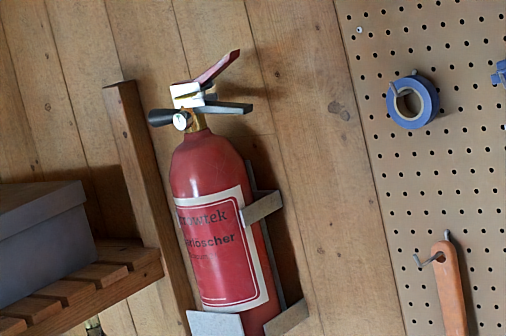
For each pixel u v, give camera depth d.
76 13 1.506
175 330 1.535
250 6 1.284
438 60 1.105
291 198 1.348
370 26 1.148
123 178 1.560
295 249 1.374
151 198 1.480
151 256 1.476
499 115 1.077
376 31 1.145
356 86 1.190
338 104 1.246
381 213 1.260
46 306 1.324
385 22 1.133
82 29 1.509
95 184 1.611
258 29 1.289
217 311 1.328
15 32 1.620
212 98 1.297
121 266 1.435
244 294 1.314
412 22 1.110
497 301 1.157
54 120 1.626
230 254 1.301
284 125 1.314
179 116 1.291
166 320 1.541
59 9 1.529
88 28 1.499
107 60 1.495
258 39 1.294
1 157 1.765
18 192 1.503
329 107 1.257
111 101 1.455
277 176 1.351
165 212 1.501
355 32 1.165
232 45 1.325
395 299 1.289
